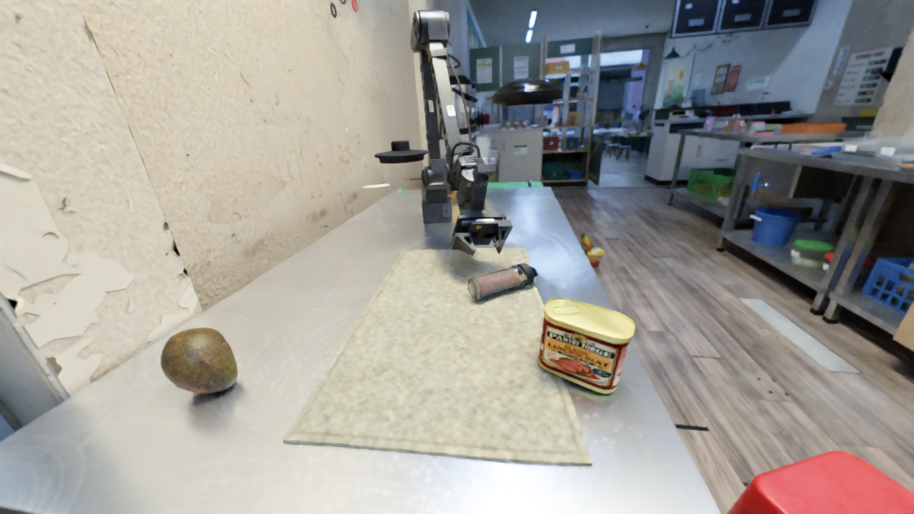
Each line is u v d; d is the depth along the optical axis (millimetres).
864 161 1611
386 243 923
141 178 528
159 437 370
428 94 939
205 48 763
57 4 428
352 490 304
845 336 1622
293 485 311
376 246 905
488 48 5043
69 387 443
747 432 1181
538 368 430
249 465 333
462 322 537
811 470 627
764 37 5082
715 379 1416
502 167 5158
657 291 2117
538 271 705
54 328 428
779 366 1464
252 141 904
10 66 389
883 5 3451
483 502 288
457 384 412
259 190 931
